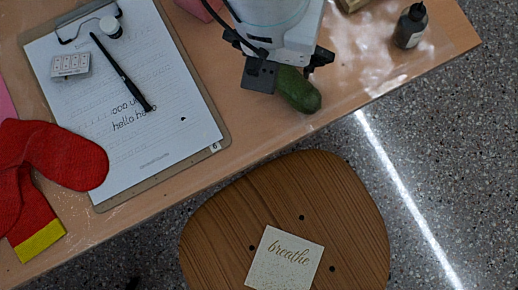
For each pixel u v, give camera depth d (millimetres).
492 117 1692
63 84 933
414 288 1580
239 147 909
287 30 643
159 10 964
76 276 1603
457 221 1621
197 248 1155
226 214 1173
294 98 882
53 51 947
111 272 1604
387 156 1670
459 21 954
